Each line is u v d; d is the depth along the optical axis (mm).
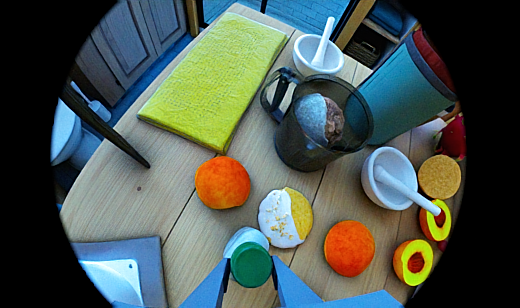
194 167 260
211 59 316
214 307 92
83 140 883
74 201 215
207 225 238
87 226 209
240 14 386
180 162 259
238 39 344
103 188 229
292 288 108
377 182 295
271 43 352
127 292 170
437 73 166
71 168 1005
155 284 196
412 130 360
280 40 359
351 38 1089
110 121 1150
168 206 237
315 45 348
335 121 214
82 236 203
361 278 246
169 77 294
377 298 65
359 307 62
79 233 203
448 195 265
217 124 275
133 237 217
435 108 199
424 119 226
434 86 176
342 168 300
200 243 230
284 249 244
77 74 890
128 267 192
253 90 306
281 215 245
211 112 282
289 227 242
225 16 361
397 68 208
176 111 271
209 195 215
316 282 236
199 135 265
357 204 283
